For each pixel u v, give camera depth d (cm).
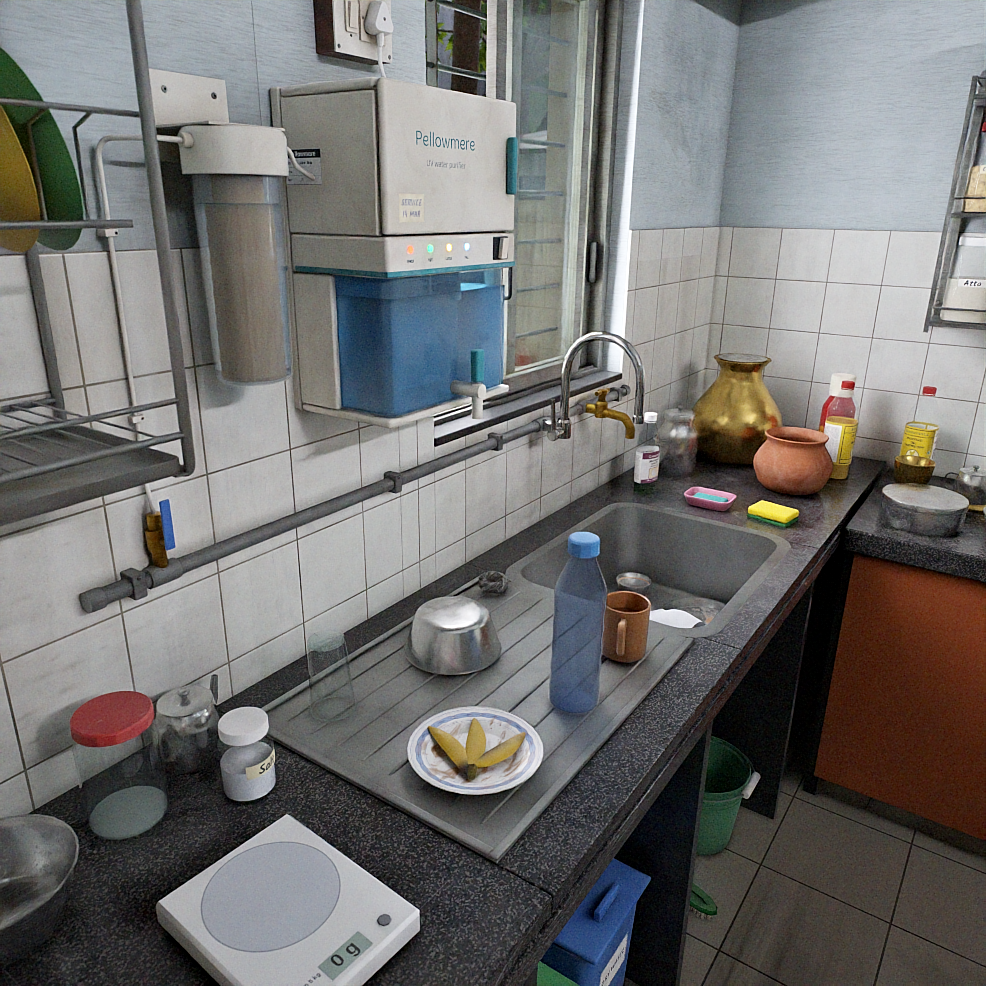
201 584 112.7
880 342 232.4
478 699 121.5
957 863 200.8
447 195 109.3
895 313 228.1
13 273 84.2
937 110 210.1
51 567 94.2
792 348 247.0
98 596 97.3
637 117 192.1
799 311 242.9
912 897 190.7
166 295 72.6
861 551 193.4
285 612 127.5
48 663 96.3
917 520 190.2
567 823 97.6
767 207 240.8
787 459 204.9
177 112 96.0
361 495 133.2
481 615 131.5
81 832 95.3
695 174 227.5
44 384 89.2
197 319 103.5
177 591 109.6
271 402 116.4
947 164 212.1
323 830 96.1
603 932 136.3
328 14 108.2
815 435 213.5
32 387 88.2
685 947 177.1
